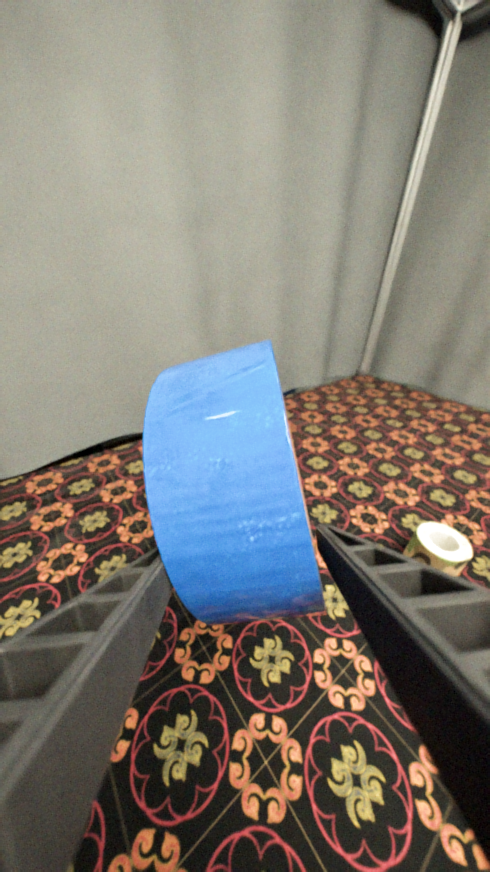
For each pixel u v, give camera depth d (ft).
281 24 1.233
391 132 1.836
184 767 0.601
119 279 1.315
